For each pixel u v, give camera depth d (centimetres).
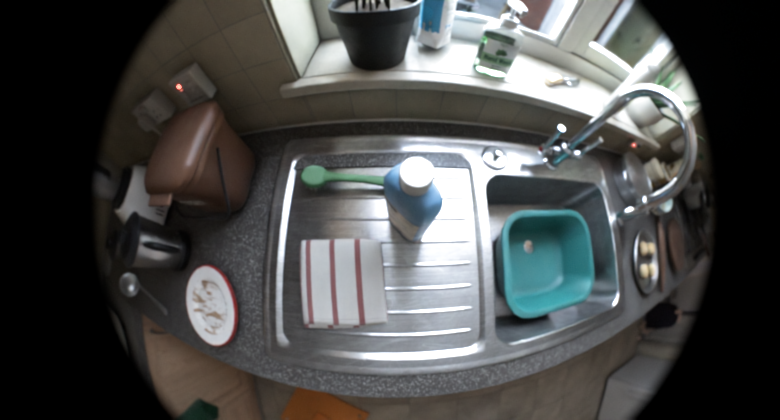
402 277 36.1
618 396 63.2
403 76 32.8
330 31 35.8
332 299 33.4
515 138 46.6
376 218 39.1
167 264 26.8
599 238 44.1
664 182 39.4
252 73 27.8
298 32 27.0
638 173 39.5
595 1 17.7
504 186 48.2
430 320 33.8
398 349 31.9
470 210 40.5
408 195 20.4
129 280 24.8
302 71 32.6
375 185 41.5
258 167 41.7
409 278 36.1
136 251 17.3
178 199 24.8
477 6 122.8
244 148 35.3
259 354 28.9
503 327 41.2
